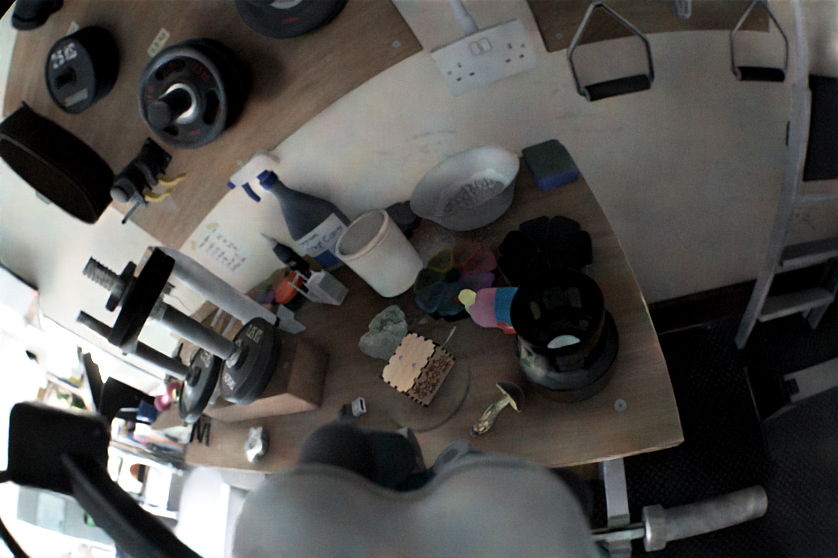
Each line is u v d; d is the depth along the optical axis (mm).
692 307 853
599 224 347
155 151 392
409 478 108
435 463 118
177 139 344
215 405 498
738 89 268
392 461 76
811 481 501
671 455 839
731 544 601
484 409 324
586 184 384
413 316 429
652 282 813
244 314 474
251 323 425
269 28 232
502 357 339
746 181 437
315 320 547
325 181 571
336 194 603
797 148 259
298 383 414
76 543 2349
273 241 578
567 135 466
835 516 386
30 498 1197
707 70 267
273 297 644
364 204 632
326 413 433
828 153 219
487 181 480
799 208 428
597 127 439
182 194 516
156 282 244
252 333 409
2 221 318
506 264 363
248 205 600
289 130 441
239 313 467
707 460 763
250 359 380
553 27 279
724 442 751
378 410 389
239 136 430
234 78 302
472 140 497
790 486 549
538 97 407
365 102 424
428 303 423
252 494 51
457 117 455
